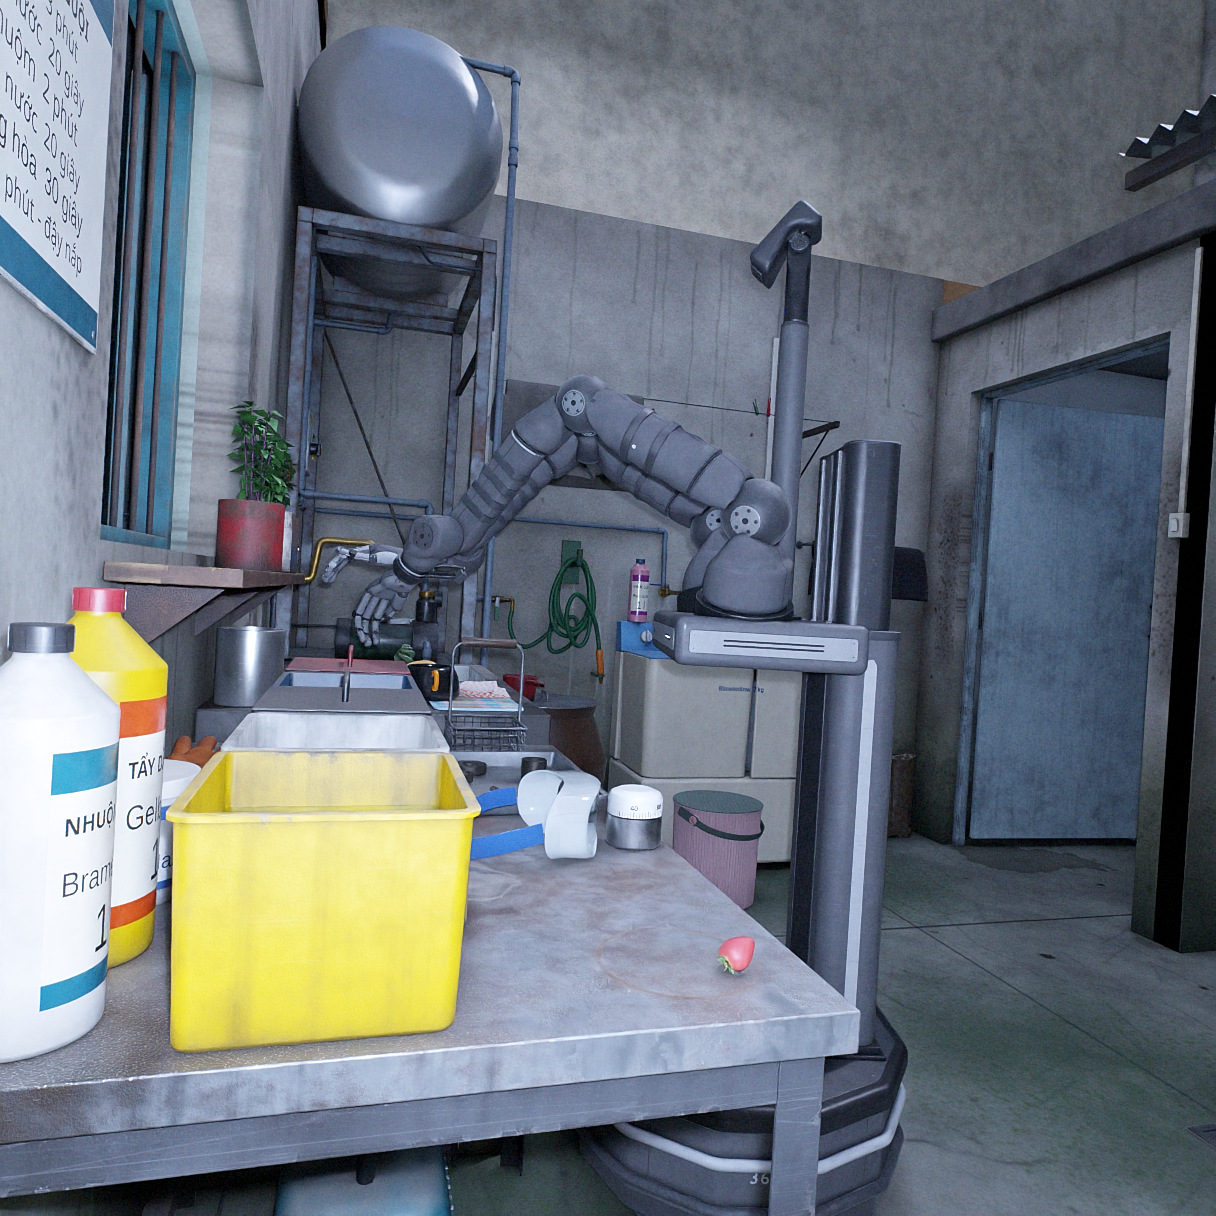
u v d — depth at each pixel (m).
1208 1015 2.286
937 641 3.927
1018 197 4.368
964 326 3.792
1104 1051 2.060
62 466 0.740
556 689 3.555
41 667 0.488
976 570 3.807
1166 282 2.887
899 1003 2.248
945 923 2.850
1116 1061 2.016
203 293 1.781
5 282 0.606
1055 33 4.404
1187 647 2.742
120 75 0.838
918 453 4.012
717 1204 1.318
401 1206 1.075
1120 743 3.947
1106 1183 1.574
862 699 1.473
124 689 0.582
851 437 3.911
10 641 0.490
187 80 1.730
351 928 0.506
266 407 2.156
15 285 0.610
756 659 1.370
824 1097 1.352
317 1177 1.109
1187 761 2.721
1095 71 4.481
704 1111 0.571
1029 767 3.847
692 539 1.775
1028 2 4.353
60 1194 0.849
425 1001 0.521
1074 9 4.433
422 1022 0.521
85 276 0.753
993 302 3.620
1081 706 3.898
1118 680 3.937
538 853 0.901
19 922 0.468
